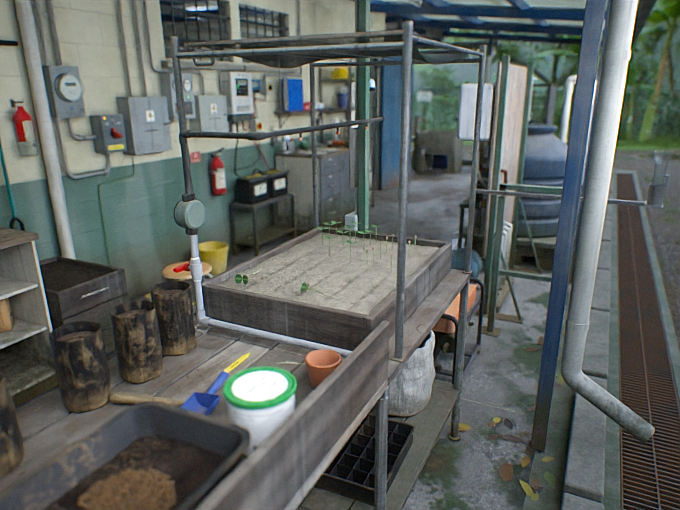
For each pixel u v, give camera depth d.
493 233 3.440
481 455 2.248
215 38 8.663
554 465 2.187
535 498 2.011
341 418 1.103
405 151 1.258
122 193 3.764
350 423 1.152
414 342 1.535
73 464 0.887
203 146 4.456
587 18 1.746
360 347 1.171
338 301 1.568
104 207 3.643
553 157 4.354
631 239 5.410
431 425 2.027
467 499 2.008
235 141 4.831
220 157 4.672
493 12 5.961
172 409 1.000
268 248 5.199
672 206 6.880
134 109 3.618
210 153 4.547
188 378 1.353
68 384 1.179
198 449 0.976
